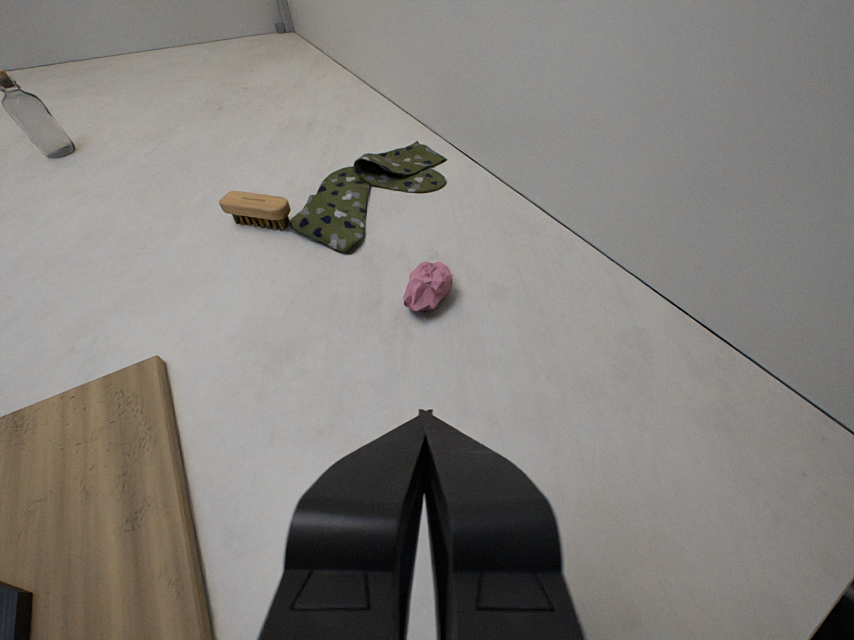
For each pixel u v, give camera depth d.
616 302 0.338
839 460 0.246
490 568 0.063
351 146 0.533
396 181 0.466
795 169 0.228
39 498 0.222
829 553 0.212
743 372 0.290
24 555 0.203
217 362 0.296
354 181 0.465
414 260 0.375
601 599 0.199
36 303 0.338
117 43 0.795
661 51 0.263
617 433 0.258
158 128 0.572
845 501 0.230
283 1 0.881
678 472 0.241
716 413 0.268
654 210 0.316
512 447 0.252
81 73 0.732
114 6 0.759
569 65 0.328
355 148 0.529
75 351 0.303
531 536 0.064
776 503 0.229
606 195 0.350
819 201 0.225
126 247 0.388
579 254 0.380
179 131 0.565
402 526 0.070
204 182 0.471
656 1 0.254
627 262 0.361
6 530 0.211
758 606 0.197
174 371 0.291
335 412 0.269
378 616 0.056
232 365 0.295
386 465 0.085
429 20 0.466
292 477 0.240
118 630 0.183
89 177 0.479
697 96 0.256
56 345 0.307
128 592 0.192
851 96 0.197
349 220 0.400
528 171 0.425
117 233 0.404
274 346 0.306
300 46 0.846
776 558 0.211
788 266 0.251
